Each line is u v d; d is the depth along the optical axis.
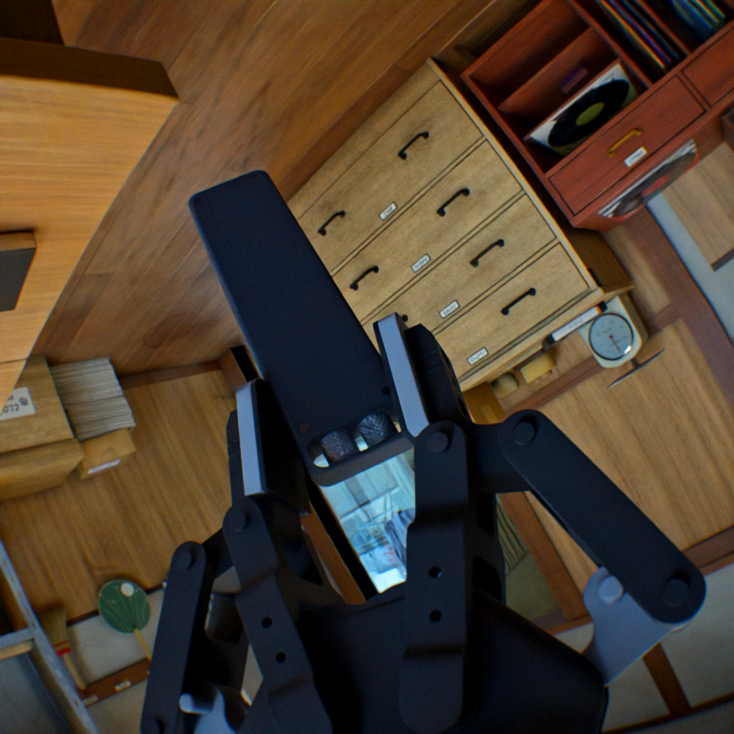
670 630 0.092
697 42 1.452
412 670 0.096
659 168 1.302
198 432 2.632
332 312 0.185
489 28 1.562
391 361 0.151
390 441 0.159
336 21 1.266
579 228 1.576
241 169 1.632
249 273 0.197
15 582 1.363
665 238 1.649
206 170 1.549
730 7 1.100
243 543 0.138
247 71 1.280
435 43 1.521
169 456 2.455
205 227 0.212
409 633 0.103
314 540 2.686
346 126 1.701
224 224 0.212
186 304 2.222
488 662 0.098
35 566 1.771
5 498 1.805
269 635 0.115
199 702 0.118
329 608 0.120
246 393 0.167
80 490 2.077
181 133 1.357
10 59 0.198
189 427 2.614
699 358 1.626
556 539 1.956
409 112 1.627
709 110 1.157
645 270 1.709
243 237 0.207
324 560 2.663
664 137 1.238
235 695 0.127
